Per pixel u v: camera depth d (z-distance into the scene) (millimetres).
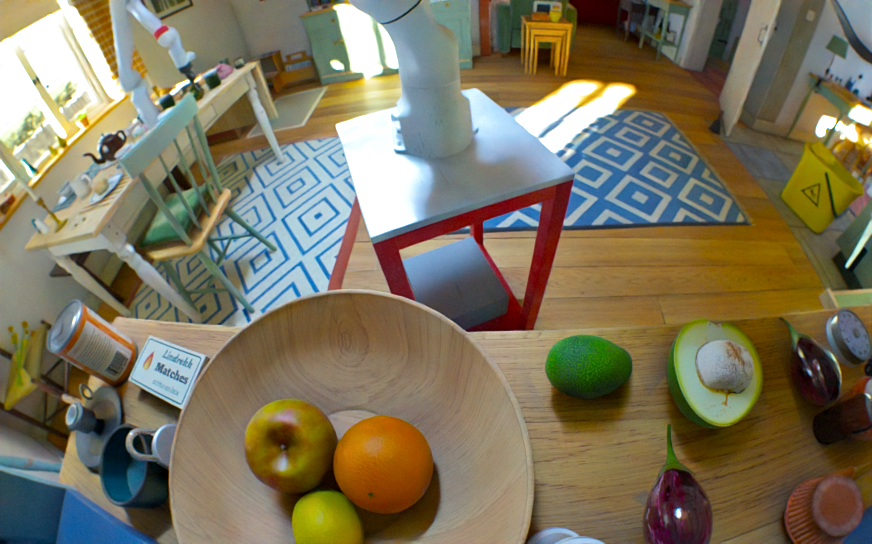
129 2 772
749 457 219
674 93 2570
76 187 890
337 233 1682
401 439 212
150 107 1157
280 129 2540
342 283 1493
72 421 228
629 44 3559
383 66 2944
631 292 1338
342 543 181
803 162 1377
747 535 177
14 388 727
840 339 243
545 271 807
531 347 319
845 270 1194
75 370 1272
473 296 1019
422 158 630
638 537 202
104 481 202
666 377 283
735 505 197
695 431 247
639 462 241
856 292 602
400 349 283
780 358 269
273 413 214
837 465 181
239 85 1580
